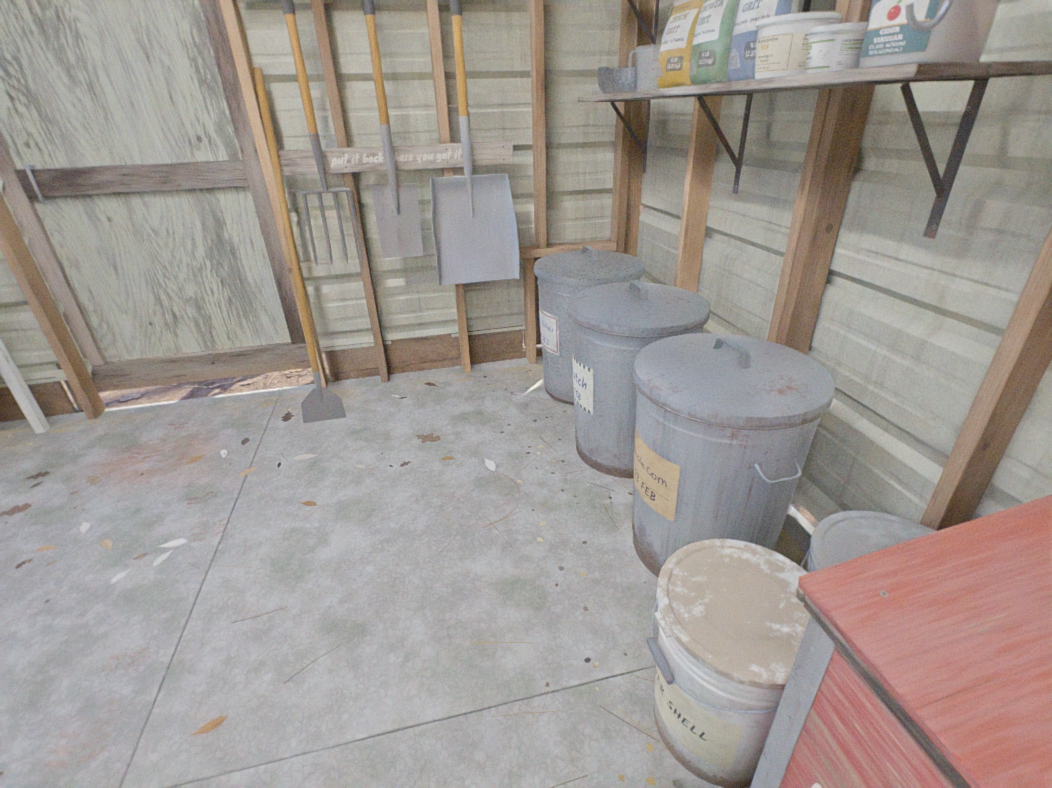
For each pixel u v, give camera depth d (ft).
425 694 3.878
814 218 4.381
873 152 4.131
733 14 4.388
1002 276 3.300
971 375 3.569
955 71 2.531
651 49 7.219
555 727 3.645
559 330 7.135
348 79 6.750
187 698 3.900
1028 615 1.669
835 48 3.113
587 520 5.475
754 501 3.999
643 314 5.212
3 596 4.796
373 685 3.950
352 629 4.387
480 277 7.537
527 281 8.195
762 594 3.133
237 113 6.681
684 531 4.308
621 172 7.741
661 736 3.546
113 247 7.136
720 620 2.983
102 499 6.000
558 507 5.667
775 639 2.859
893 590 1.817
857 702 1.836
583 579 4.788
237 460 6.616
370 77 6.779
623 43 7.071
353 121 6.918
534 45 6.770
